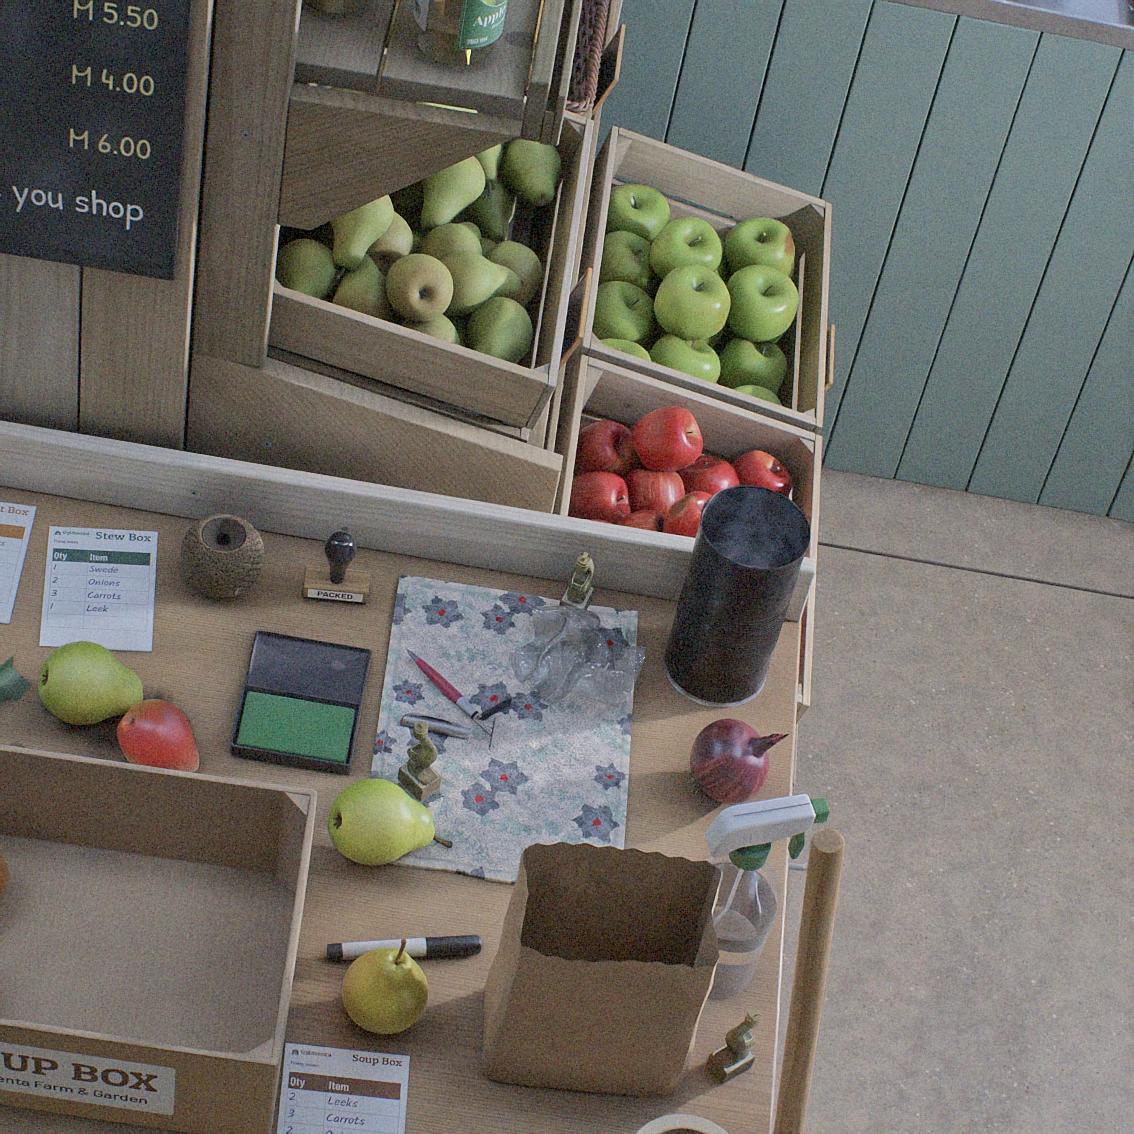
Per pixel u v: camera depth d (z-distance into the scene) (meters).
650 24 3.435
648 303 3.260
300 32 2.317
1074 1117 3.322
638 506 3.023
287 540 2.612
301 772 2.433
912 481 4.008
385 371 2.564
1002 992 3.433
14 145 2.314
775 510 2.486
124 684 2.407
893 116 3.507
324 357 2.558
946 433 3.928
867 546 3.912
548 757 2.482
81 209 2.364
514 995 2.150
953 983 3.431
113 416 2.565
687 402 3.106
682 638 2.520
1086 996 3.447
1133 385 3.821
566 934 2.260
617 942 2.264
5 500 2.591
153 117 2.279
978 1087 3.332
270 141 2.329
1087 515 4.022
